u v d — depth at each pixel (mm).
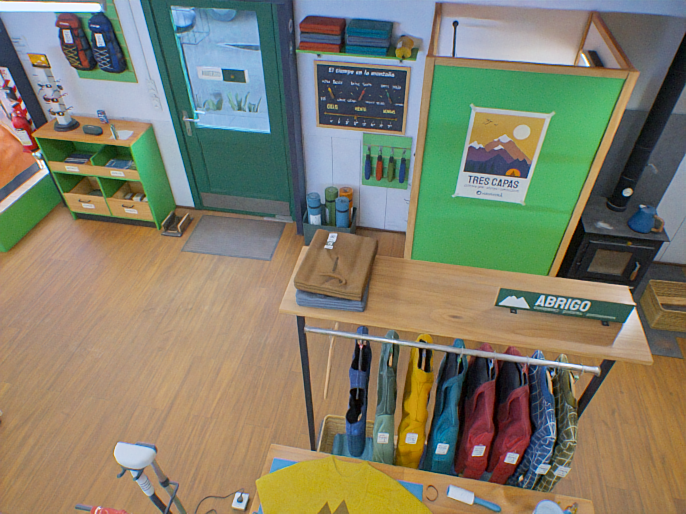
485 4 3211
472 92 2582
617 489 2885
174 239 4551
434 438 2148
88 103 4279
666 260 4322
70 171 4337
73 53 3786
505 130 2691
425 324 1716
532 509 1986
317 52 3400
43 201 4752
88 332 3727
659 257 4314
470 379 2369
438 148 2838
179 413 3229
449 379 2067
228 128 4211
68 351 3594
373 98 3771
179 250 4437
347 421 2155
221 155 4419
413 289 1843
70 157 4514
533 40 3307
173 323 3800
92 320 3815
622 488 2890
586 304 1692
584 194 2855
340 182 4374
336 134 4055
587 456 3033
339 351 3614
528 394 2022
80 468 2952
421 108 2676
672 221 4050
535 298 1715
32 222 4649
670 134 3537
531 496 2024
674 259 4300
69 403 3277
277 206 4691
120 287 4084
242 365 3515
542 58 3374
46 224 4702
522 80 2495
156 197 4518
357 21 3365
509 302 1751
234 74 3857
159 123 4289
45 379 3414
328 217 4426
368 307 1774
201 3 3529
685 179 3783
